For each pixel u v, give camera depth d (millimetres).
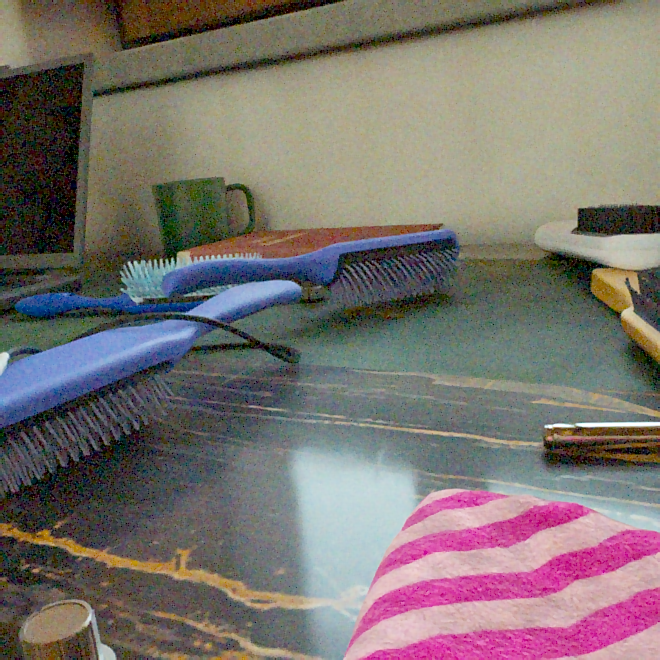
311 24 768
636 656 126
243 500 239
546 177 714
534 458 248
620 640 130
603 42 657
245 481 253
